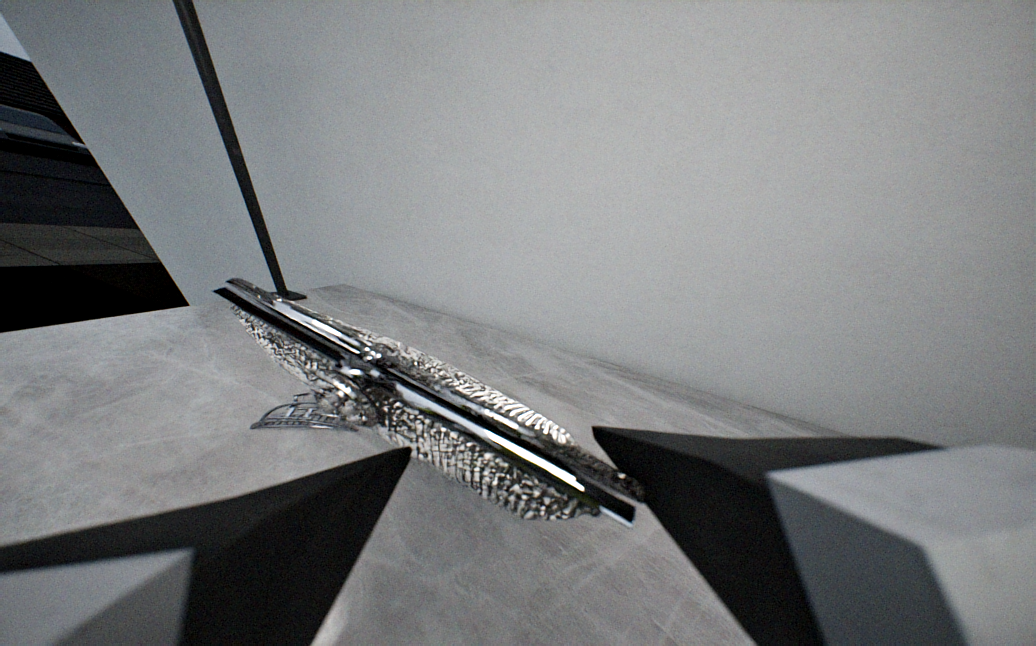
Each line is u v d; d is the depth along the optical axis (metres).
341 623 0.141
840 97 0.294
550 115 0.392
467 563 0.177
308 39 0.450
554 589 0.173
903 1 0.252
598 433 0.079
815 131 0.313
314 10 0.424
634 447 0.058
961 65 0.259
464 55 0.389
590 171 0.413
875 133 0.299
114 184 0.915
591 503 0.054
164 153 0.737
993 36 0.246
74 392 0.237
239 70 0.524
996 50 0.249
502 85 0.393
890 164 0.308
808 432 0.447
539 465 0.059
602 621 0.163
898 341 0.396
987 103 0.265
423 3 0.373
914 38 0.260
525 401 0.364
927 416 0.437
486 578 0.171
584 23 0.330
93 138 0.812
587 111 0.375
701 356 0.516
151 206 0.909
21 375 0.242
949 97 0.271
